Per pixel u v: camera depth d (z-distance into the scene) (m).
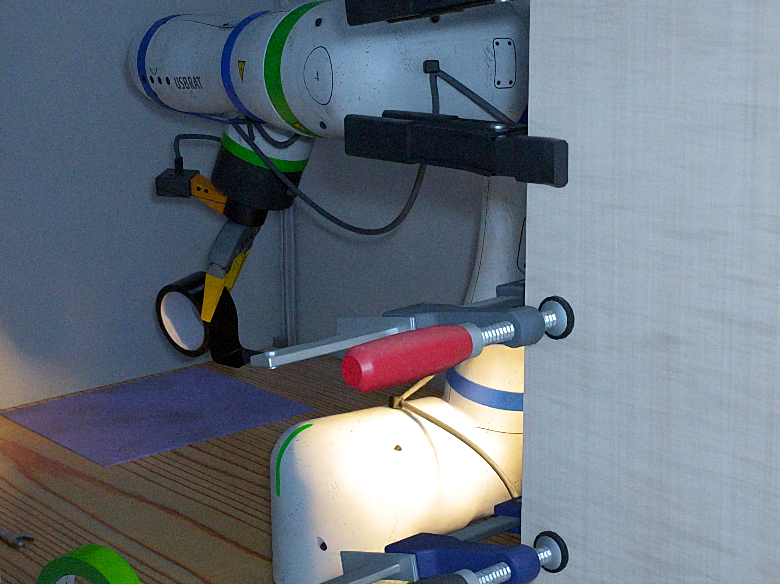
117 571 1.496
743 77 0.648
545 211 0.746
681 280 0.691
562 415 0.761
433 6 0.778
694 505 0.707
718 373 0.684
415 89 1.238
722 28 0.652
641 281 0.708
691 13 0.662
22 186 2.273
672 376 0.704
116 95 2.352
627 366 0.723
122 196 2.392
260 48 1.352
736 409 0.680
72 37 2.284
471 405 1.468
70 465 2.079
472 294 1.456
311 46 1.271
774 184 0.645
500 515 0.863
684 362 0.697
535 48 0.733
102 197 2.368
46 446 2.154
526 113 1.326
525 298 0.767
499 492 1.478
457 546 0.787
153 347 2.482
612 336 0.727
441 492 1.431
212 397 2.359
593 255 0.728
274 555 1.447
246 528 1.860
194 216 2.489
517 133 0.797
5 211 2.262
